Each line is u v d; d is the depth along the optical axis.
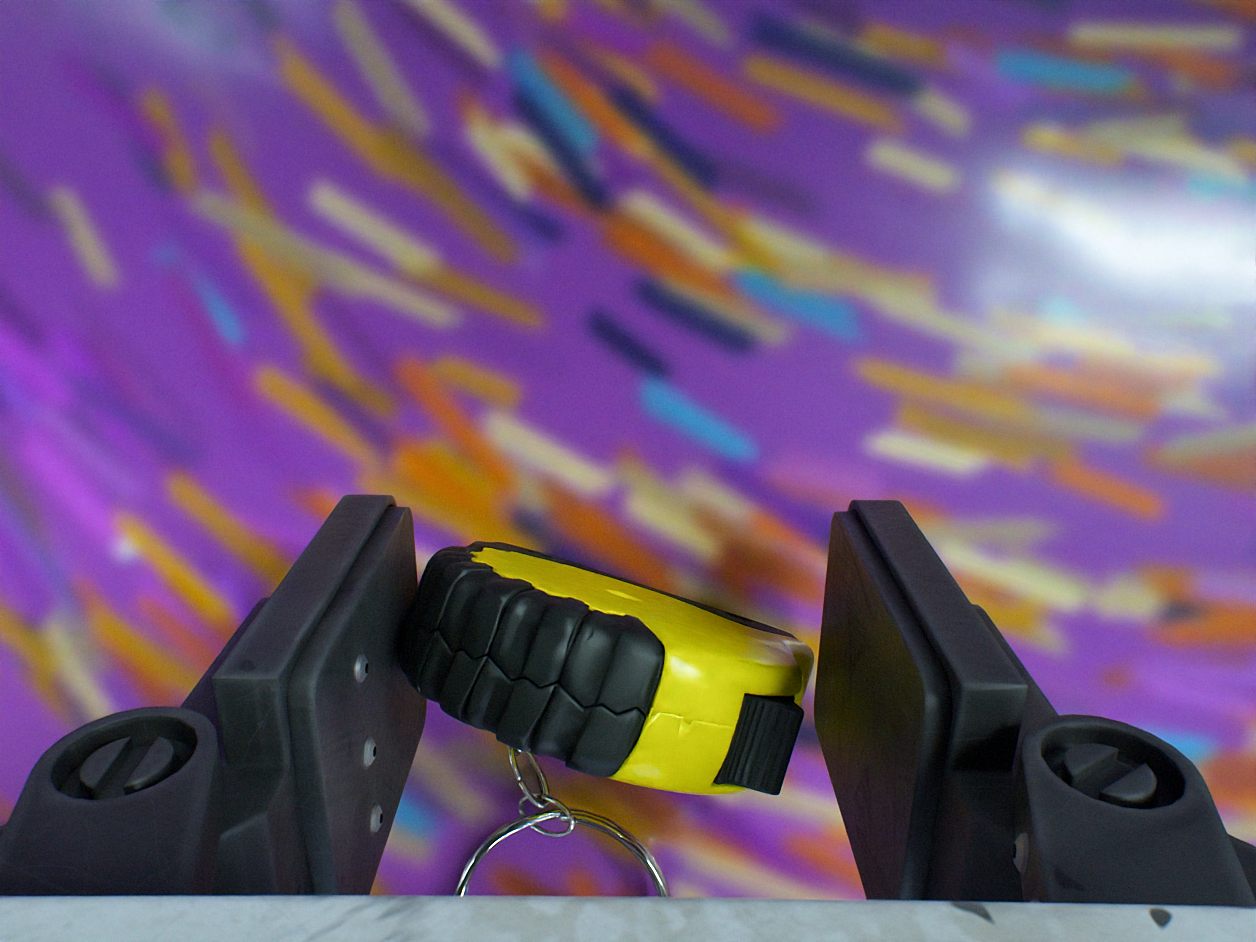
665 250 0.131
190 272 0.131
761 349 0.130
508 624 0.088
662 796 0.129
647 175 0.131
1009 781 0.075
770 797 0.129
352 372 0.130
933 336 0.130
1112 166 0.131
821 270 0.130
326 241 0.131
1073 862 0.059
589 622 0.087
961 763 0.076
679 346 0.130
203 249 0.131
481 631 0.089
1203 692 0.129
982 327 0.130
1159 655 0.129
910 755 0.079
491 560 0.102
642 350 0.130
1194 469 0.130
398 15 0.131
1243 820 0.129
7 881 0.057
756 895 0.129
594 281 0.131
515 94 0.131
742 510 0.130
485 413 0.130
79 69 0.131
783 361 0.130
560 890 0.129
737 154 0.131
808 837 0.129
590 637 0.086
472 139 0.131
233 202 0.131
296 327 0.131
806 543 0.130
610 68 0.131
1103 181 0.131
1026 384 0.130
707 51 0.131
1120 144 0.131
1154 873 0.059
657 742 0.086
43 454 0.130
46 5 0.132
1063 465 0.130
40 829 0.061
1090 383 0.130
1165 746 0.070
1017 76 0.131
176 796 0.064
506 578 0.094
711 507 0.130
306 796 0.078
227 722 0.074
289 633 0.079
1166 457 0.130
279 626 0.080
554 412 0.130
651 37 0.131
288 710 0.075
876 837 0.090
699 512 0.130
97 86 0.131
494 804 0.129
